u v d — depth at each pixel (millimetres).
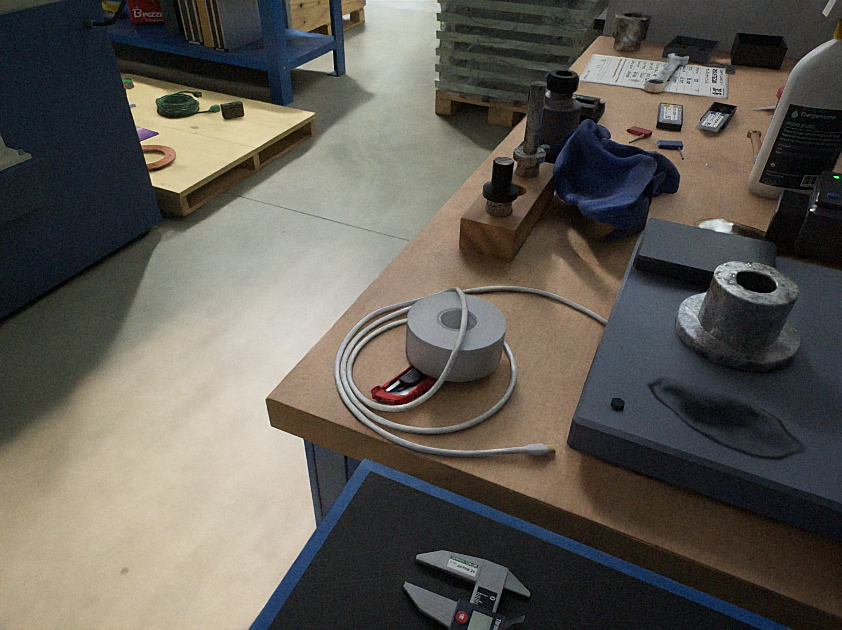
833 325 598
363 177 2964
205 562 1408
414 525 412
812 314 611
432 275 738
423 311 604
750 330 538
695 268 639
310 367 607
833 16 775
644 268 660
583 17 3016
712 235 691
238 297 2190
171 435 1693
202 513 1506
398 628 359
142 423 1725
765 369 542
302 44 3891
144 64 4198
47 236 2089
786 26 1485
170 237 2493
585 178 838
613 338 575
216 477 1588
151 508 1515
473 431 547
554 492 499
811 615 438
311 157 3126
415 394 569
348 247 2468
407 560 392
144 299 2168
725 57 1470
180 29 3942
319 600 371
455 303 619
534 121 806
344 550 396
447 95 3536
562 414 566
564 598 376
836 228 741
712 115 1138
